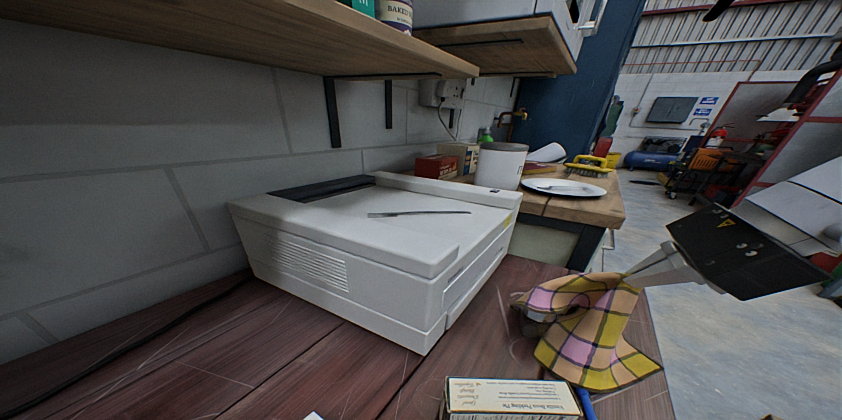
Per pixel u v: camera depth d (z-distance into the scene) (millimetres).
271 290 469
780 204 210
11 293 318
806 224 199
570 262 648
